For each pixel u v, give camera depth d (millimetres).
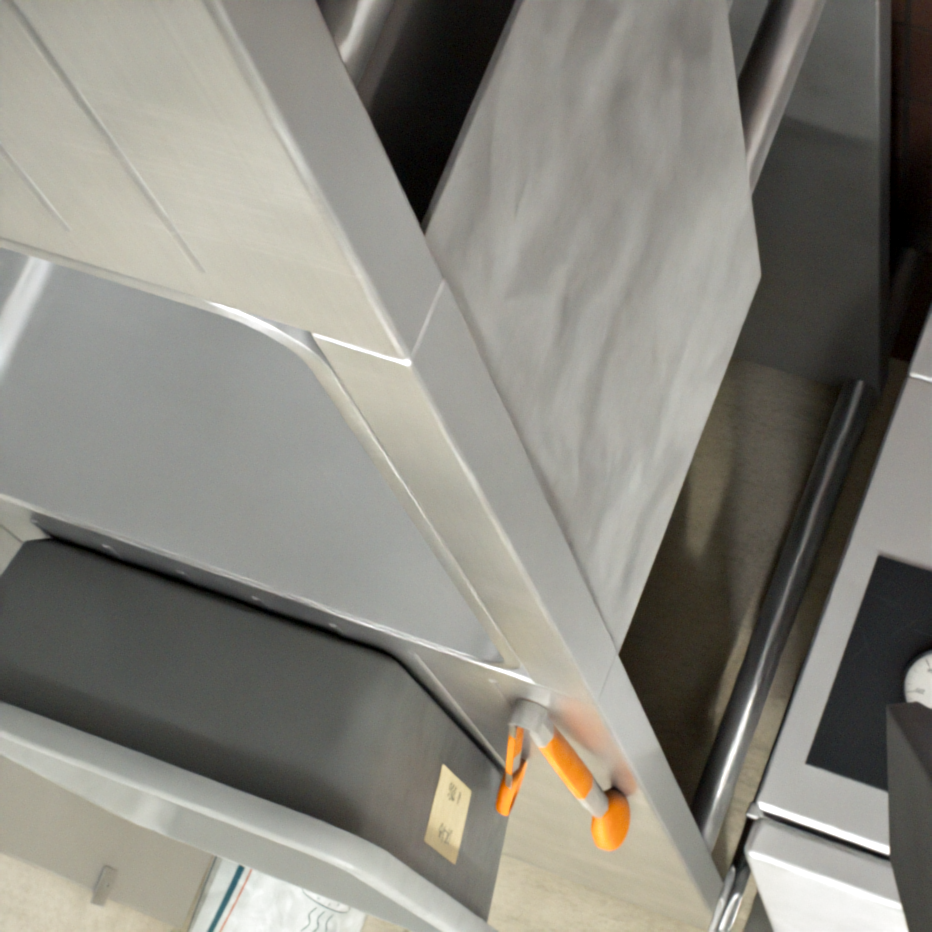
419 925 1923
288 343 896
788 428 2734
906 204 2669
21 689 1548
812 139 2099
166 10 621
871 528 1952
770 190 2243
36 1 651
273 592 1483
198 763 1499
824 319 2514
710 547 2703
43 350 1557
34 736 1509
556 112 952
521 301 990
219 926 2151
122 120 720
